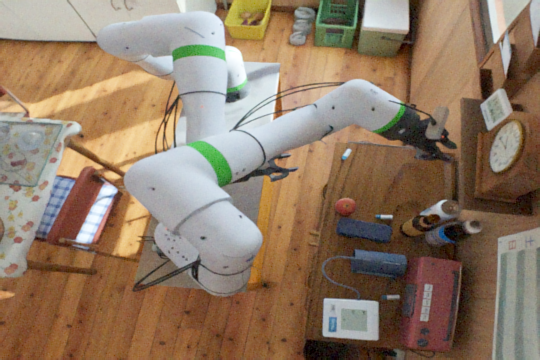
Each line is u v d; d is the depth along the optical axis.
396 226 1.131
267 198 1.736
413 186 1.184
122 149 2.123
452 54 1.461
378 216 1.131
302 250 1.841
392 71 2.292
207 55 0.806
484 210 0.752
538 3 0.690
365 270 1.029
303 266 1.808
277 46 2.410
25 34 2.390
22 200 1.261
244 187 1.261
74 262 1.853
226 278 0.734
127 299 1.768
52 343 1.682
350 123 0.807
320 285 1.065
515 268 0.755
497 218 0.895
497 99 0.786
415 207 1.154
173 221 0.575
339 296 1.051
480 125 0.835
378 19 2.093
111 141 2.148
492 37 1.130
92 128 2.192
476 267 0.951
